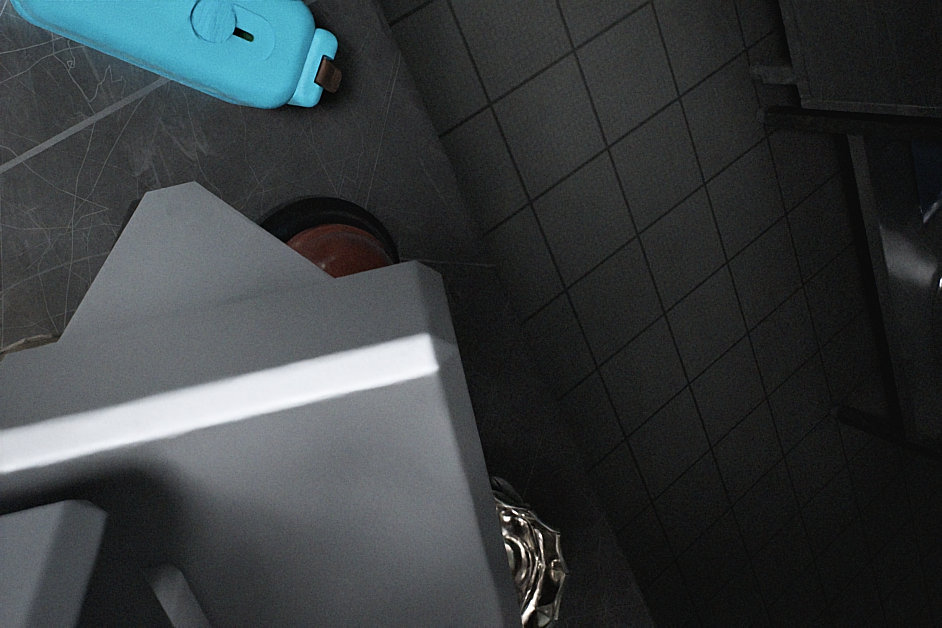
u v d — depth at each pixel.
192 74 0.317
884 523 2.581
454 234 0.442
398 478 0.056
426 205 0.430
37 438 0.051
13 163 0.331
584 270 1.737
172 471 0.053
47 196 0.340
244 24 0.320
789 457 2.252
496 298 0.466
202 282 0.073
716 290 1.954
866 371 2.341
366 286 0.058
